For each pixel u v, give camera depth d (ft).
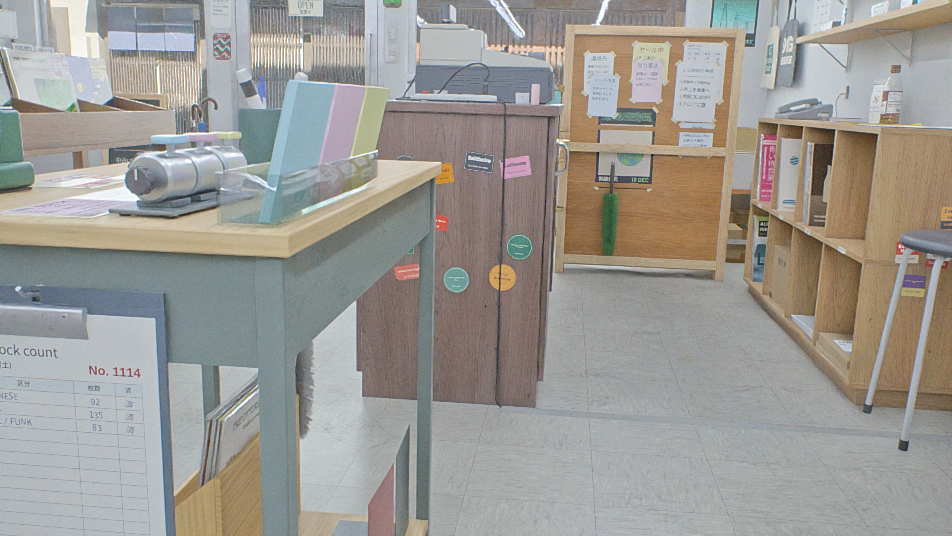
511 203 7.718
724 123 13.794
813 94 14.159
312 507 6.015
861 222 9.287
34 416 2.351
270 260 2.194
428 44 8.123
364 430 7.430
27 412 2.351
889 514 6.169
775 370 9.483
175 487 6.256
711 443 7.372
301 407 5.150
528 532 5.756
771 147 12.805
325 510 5.977
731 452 7.193
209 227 2.197
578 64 13.847
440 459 6.879
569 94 13.898
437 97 7.691
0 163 2.775
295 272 2.358
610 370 9.307
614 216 14.062
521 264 7.824
